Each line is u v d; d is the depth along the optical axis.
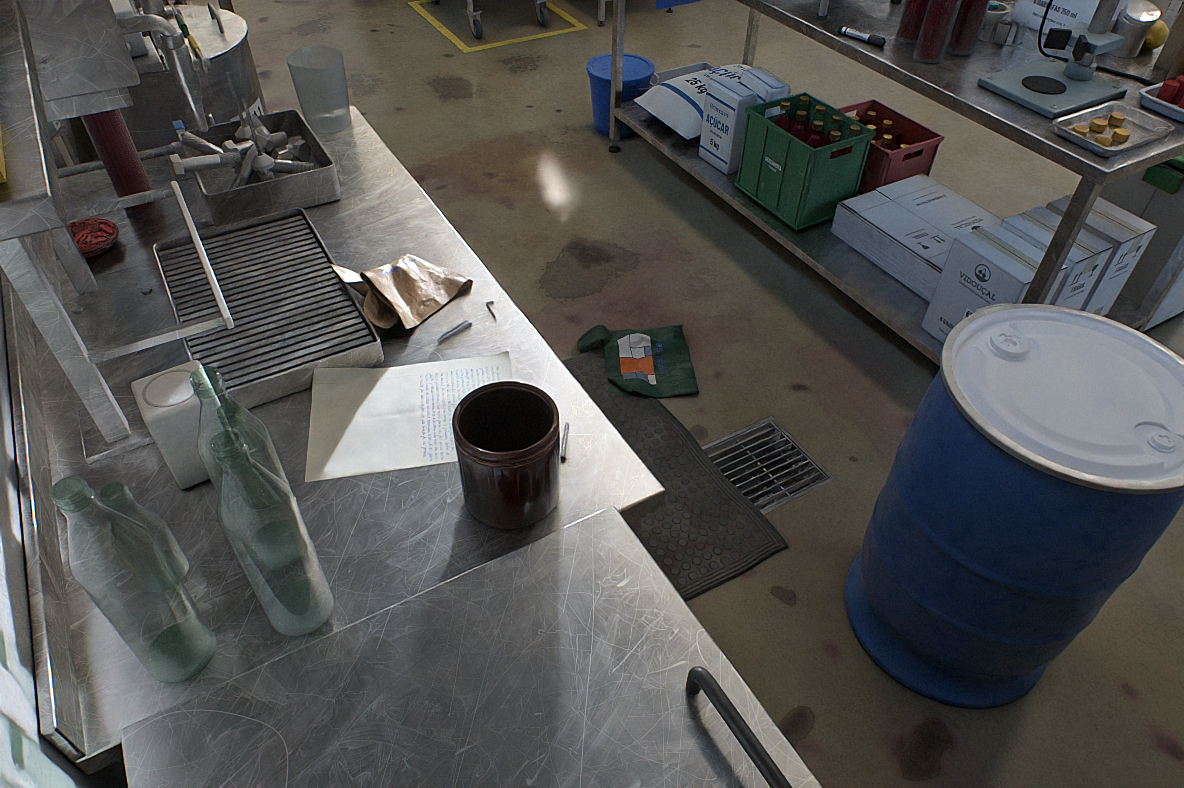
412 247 1.472
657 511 2.115
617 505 1.055
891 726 1.720
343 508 1.045
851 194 2.761
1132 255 2.242
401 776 0.747
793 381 2.489
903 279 2.517
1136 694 1.780
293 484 1.072
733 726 0.740
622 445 1.131
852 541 2.062
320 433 1.137
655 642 0.848
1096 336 1.500
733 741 0.775
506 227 3.083
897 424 2.364
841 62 4.273
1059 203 2.293
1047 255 1.884
